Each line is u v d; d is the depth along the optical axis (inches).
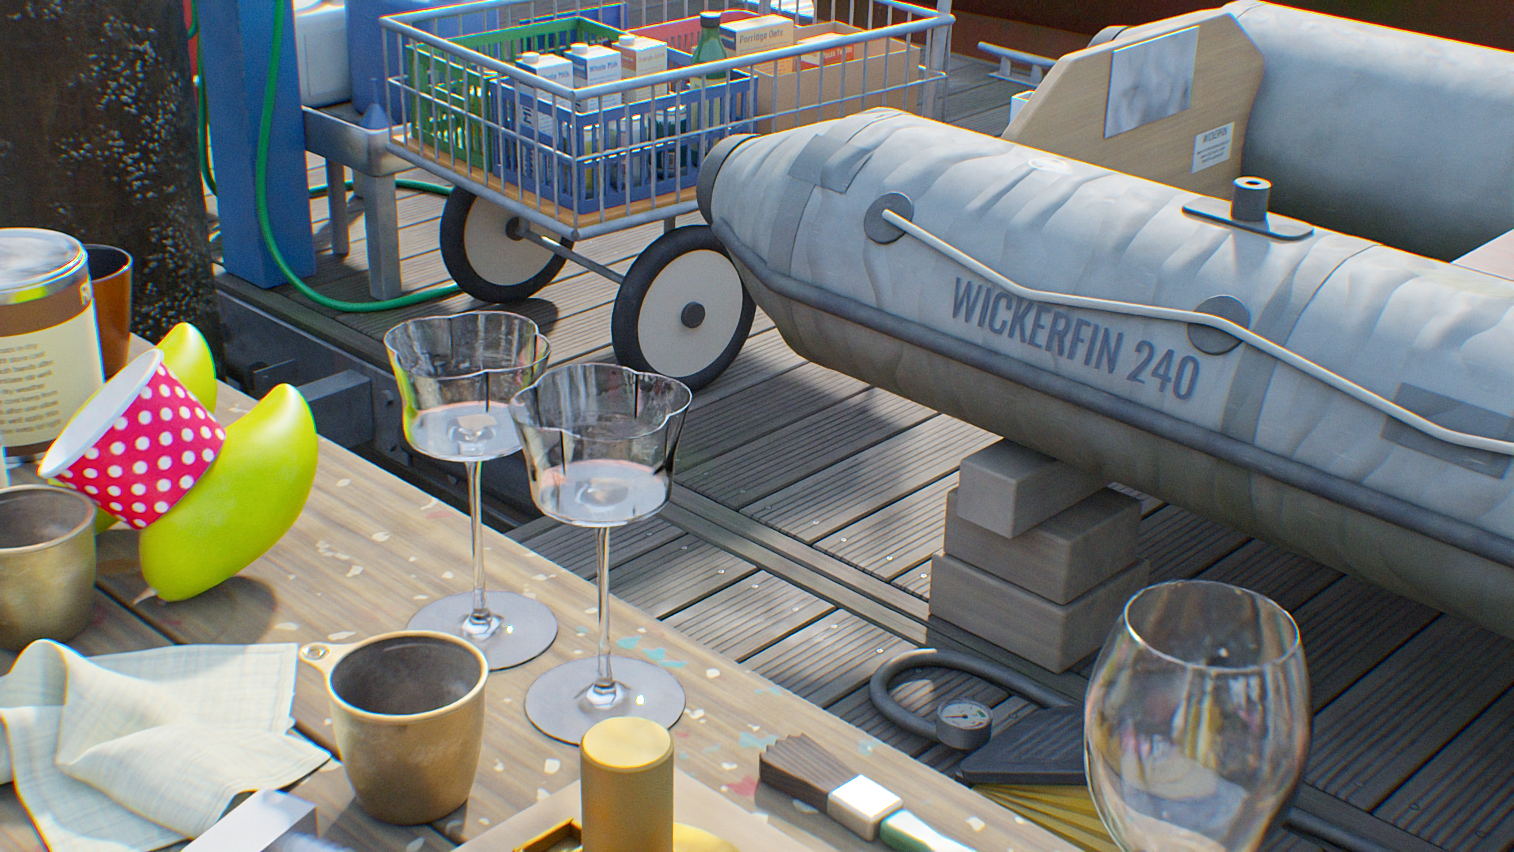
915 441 122.71
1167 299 84.37
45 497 42.06
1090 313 86.42
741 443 122.11
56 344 48.16
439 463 128.45
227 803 35.04
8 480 44.18
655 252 121.74
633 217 119.10
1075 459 91.17
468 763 35.70
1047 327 87.81
